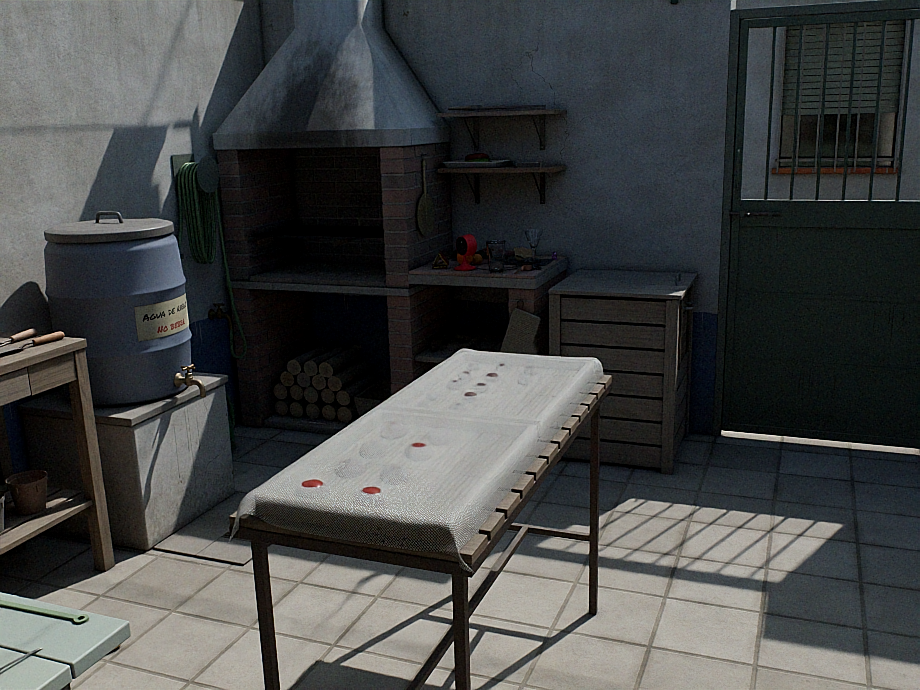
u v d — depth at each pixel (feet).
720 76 13.013
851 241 12.945
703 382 14.198
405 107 13.565
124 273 10.589
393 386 14.166
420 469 6.254
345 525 5.648
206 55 14.169
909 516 11.316
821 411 13.680
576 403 7.993
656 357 12.558
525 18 13.835
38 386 9.435
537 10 13.739
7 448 10.813
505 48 14.061
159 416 11.026
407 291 13.628
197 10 13.890
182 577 10.351
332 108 13.567
